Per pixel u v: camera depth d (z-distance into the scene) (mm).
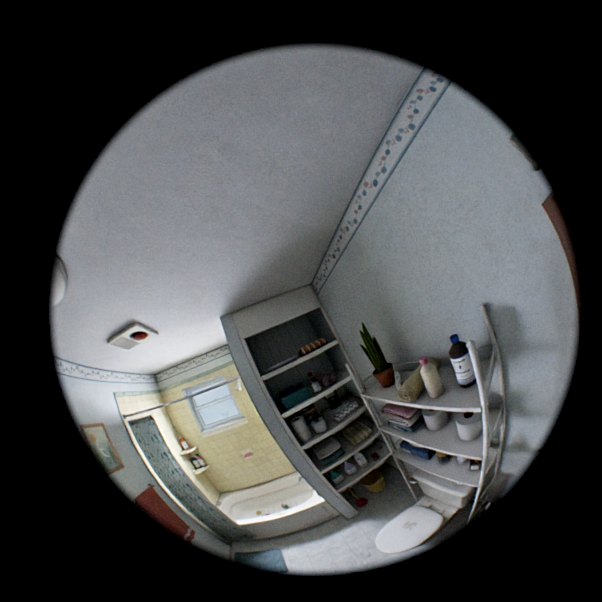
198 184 277
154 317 617
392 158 356
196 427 1280
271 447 1461
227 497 827
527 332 160
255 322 1161
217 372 1654
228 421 1524
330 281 1104
